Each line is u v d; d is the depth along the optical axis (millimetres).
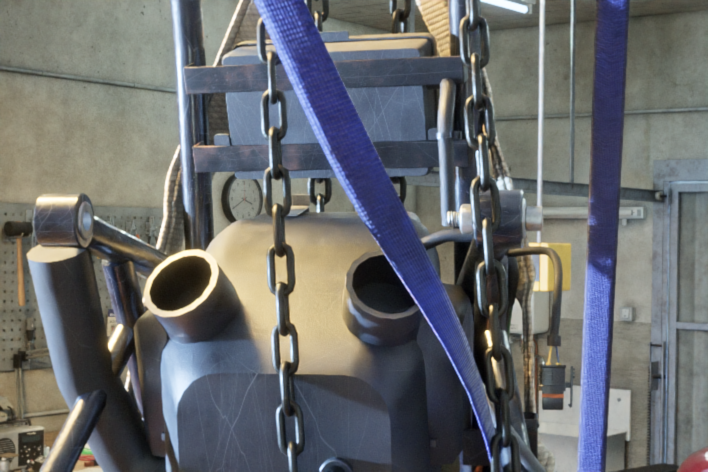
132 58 5777
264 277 918
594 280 1110
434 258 955
